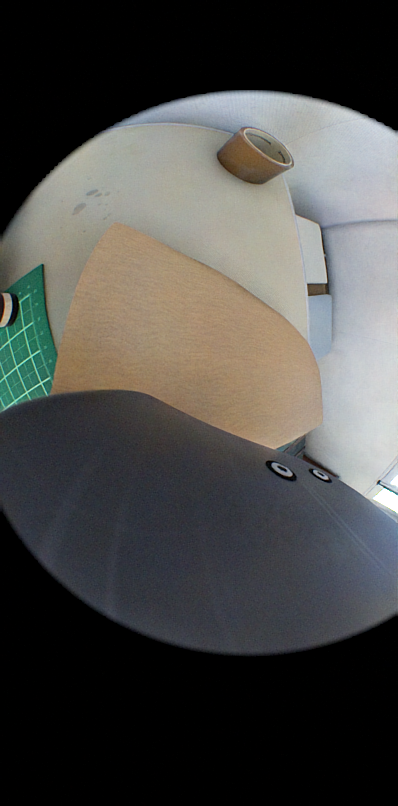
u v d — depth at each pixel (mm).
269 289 181
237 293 103
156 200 70
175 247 104
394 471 659
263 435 95
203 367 83
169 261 70
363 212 281
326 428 1082
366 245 415
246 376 98
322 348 570
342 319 696
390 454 660
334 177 147
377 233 343
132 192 51
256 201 123
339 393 886
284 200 142
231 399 89
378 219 290
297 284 208
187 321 79
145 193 59
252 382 100
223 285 96
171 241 99
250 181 102
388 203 165
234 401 90
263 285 174
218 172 80
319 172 142
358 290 560
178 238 101
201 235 112
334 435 1035
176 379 73
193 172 68
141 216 71
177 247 105
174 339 74
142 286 60
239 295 104
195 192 85
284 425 110
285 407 115
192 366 79
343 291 623
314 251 411
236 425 86
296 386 130
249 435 88
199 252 118
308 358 157
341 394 876
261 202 127
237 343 98
